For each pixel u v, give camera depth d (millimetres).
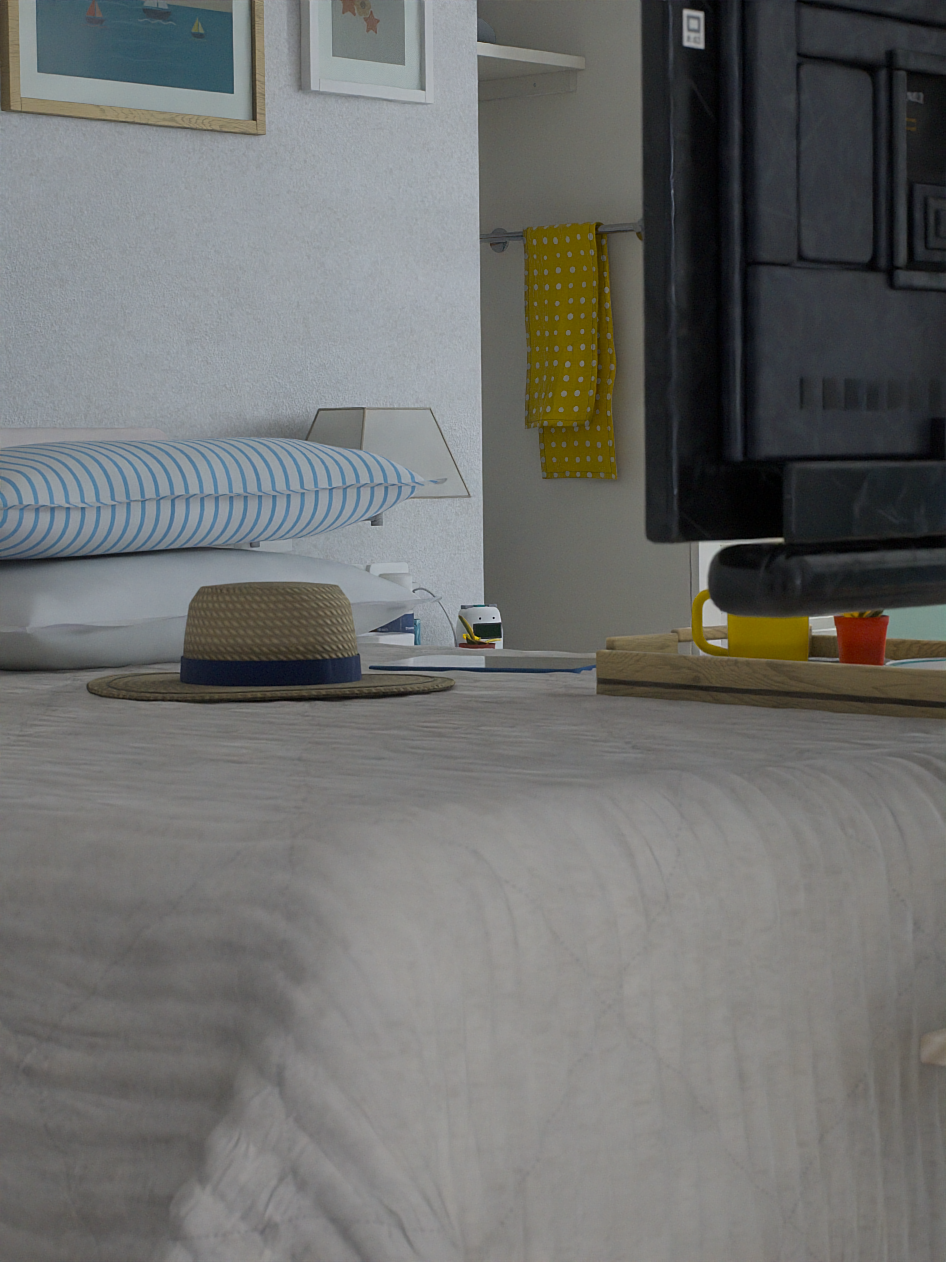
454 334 4539
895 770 2215
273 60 4238
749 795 2062
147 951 1840
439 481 3688
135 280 4059
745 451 1895
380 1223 1686
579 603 5159
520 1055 1839
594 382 5026
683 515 1876
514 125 5199
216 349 4174
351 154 4361
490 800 1905
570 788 1972
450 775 2209
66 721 2700
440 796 2077
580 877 1895
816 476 1888
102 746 2469
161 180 4088
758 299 1880
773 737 2467
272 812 1969
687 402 1875
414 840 1818
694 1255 1973
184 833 1885
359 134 4372
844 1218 2096
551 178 5149
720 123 1883
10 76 3862
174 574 3425
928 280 2008
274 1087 1722
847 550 1927
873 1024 2127
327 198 4327
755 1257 2019
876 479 1938
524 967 1846
